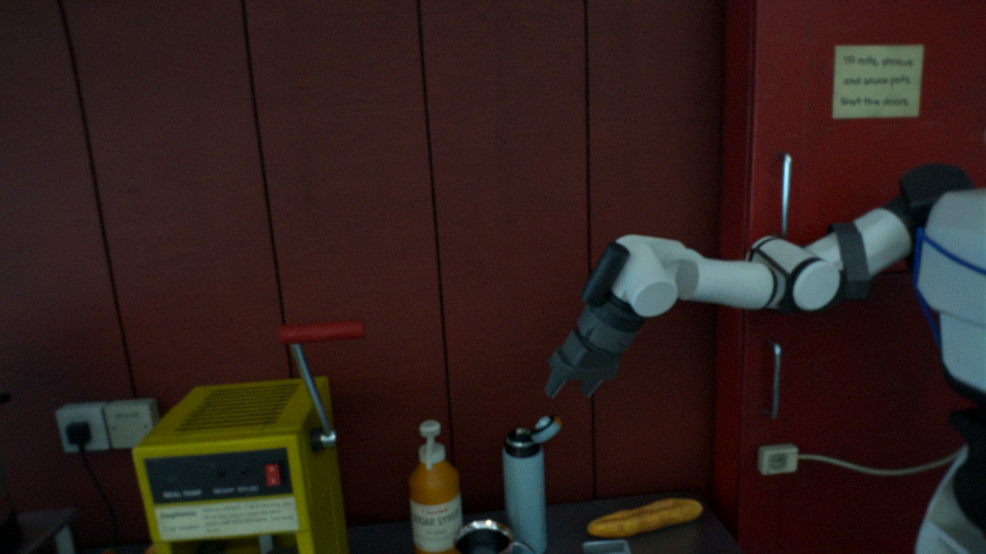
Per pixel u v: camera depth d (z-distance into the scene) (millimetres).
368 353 1172
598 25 1092
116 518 1186
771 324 1112
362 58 1059
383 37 1055
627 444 1278
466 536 1037
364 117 1080
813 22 1003
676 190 1173
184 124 1049
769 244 957
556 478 1276
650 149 1150
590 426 1259
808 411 1159
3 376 1103
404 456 1226
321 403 829
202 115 1049
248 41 1039
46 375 1112
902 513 1239
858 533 1236
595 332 893
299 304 1137
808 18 1000
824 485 1199
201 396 959
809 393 1150
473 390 1213
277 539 996
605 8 1087
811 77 1022
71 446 1109
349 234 1120
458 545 1014
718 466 1270
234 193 1083
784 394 1146
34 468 1146
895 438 1196
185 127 1050
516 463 1060
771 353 1125
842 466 1195
